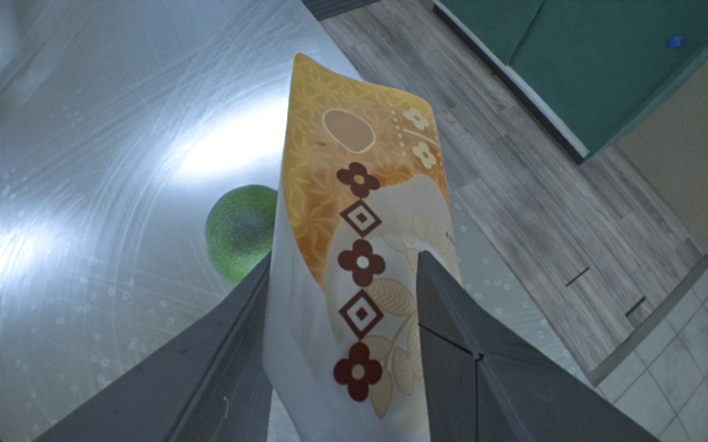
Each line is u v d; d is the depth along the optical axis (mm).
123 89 333
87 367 234
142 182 295
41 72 337
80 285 257
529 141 1431
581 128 1295
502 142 1417
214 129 321
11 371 225
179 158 307
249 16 385
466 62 1583
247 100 337
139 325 250
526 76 1407
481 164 1367
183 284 264
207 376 51
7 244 263
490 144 1408
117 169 298
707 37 764
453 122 1438
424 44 1609
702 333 1156
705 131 1118
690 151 1200
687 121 1164
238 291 73
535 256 1230
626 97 1085
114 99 328
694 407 1045
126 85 335
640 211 1343
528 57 1353
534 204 1314
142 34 365
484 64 1589
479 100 1497
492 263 290
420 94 1484
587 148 1311
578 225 1293
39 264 260
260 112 333
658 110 1246
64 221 276
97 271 262
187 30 371
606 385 1068
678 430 1013
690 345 1135
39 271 257
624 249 1269
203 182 299
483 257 291
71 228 274
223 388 55
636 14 930
